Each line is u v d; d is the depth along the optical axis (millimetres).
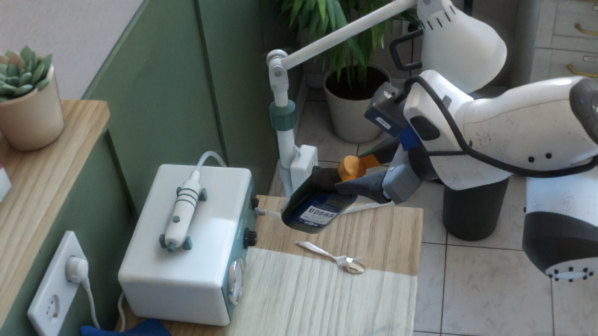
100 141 1073
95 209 1095
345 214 1246
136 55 1180
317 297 1124
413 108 687
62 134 725
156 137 1330
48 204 653
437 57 1232
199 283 1014
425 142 709
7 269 597
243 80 1916
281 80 1290
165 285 1023
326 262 1173
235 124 1873
